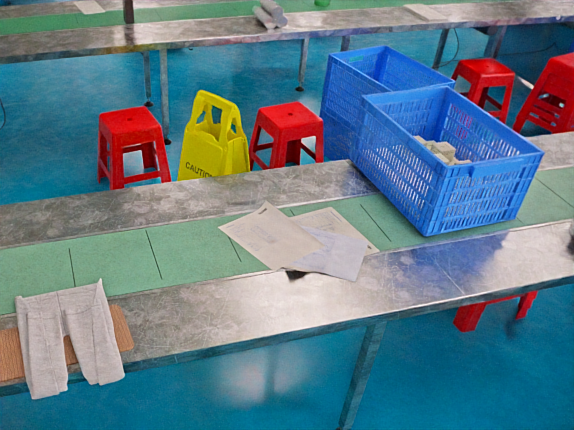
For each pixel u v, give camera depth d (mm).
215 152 2332
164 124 3797
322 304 1662
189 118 4185
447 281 1743
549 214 2021
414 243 1882
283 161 3254
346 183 2150
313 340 2574
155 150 3463
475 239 1904
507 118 4287
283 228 1930
